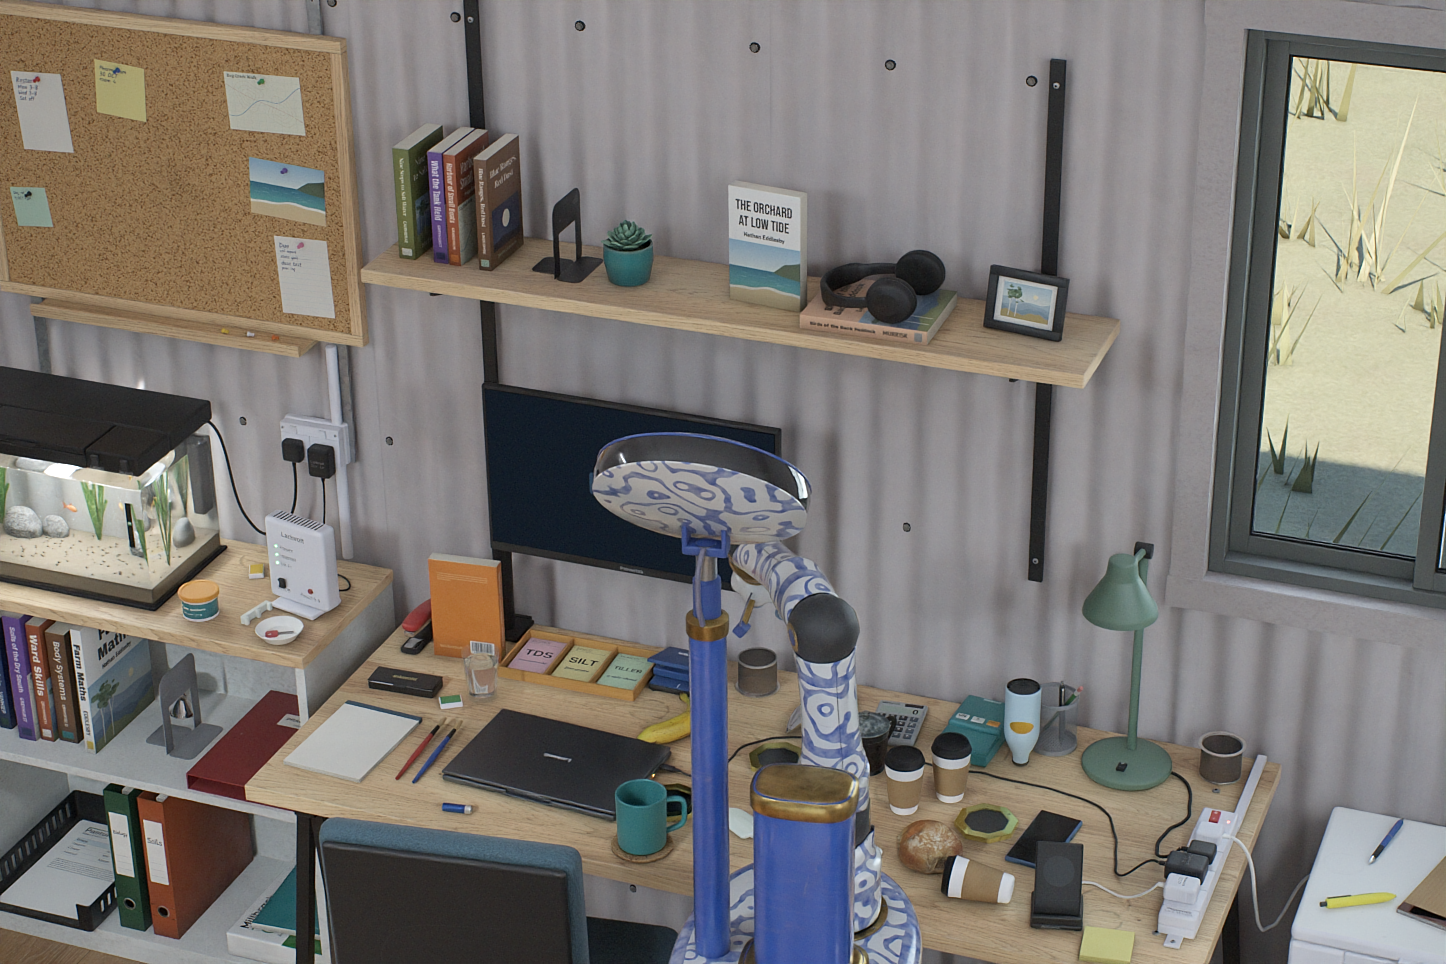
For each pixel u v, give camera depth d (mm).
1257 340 4513
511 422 4815
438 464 5128
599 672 4985
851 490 4837
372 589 5171
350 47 4821
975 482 4736
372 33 4782
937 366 4397
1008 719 4680
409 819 4604
